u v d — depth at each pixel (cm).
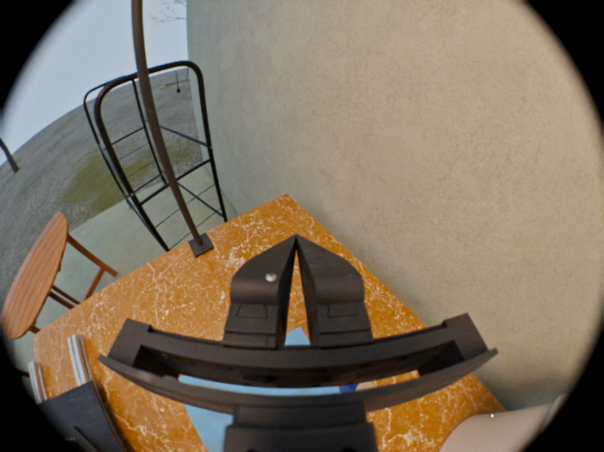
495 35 9.8
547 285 16.3
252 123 80.6
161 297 39.3
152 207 162.3
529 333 19.8
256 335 5.9
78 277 98.7
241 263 49.1
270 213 61.7
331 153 53.2
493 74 14.4
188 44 105.0
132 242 133.8
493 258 27.0
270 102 63.4
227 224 56.9
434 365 5.8
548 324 15.4
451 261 36.2
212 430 22.3
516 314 23.3
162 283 41.7
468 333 5.2
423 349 5.1
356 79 35.4
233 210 171.2
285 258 9.4
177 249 48.9
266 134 75.6
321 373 5.5
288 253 10.2
